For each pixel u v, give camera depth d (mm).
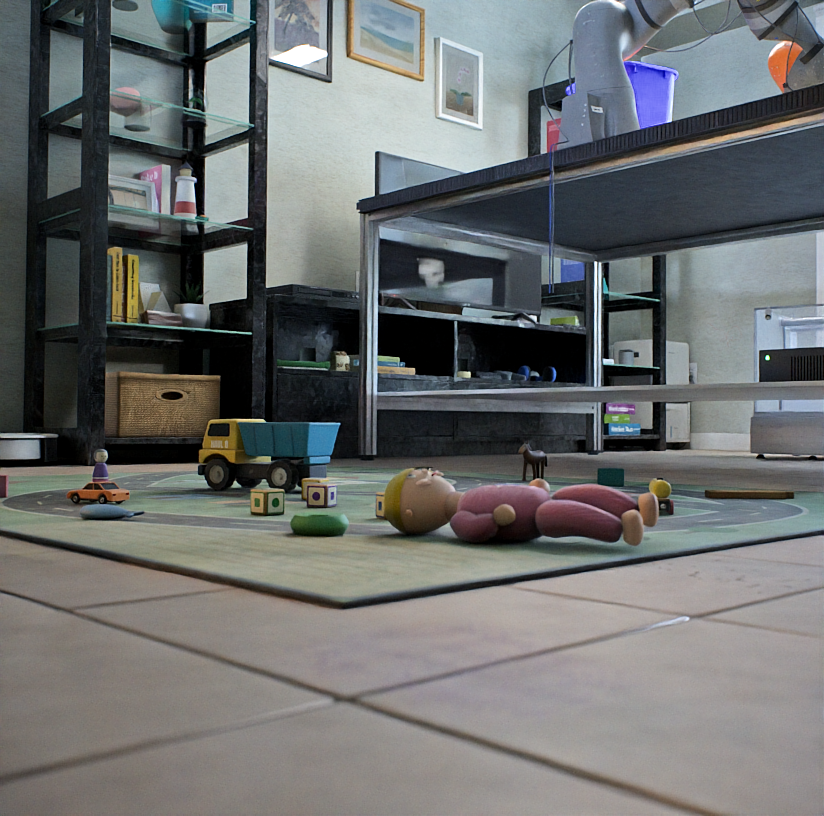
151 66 3554
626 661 557
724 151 2723
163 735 420
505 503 1052
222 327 3610
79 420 2921
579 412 4224
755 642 608
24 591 771
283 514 1361
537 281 4503
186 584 809
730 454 4502
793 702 477
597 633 631
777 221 3653
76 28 3316
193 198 3359
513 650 582
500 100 4817
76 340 3301
